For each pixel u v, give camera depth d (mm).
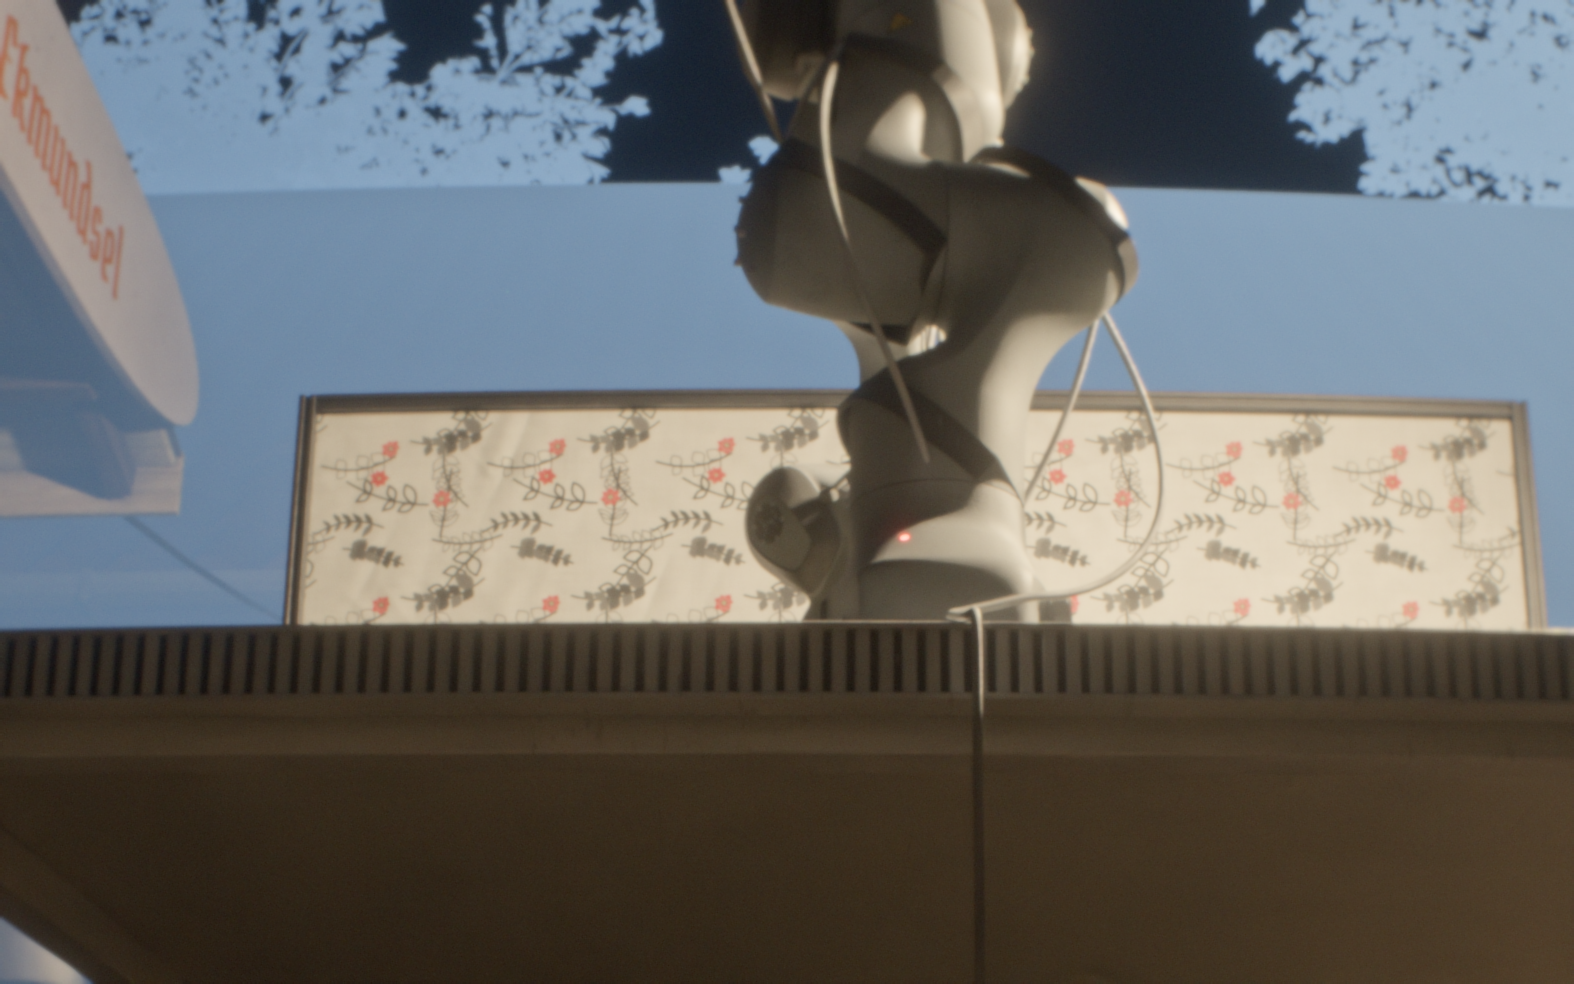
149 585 6362
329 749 1369
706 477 2779
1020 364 1545
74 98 3081
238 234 10143
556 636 1338
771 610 2743
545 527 2771
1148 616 2731
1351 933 1949
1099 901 1853
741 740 1364
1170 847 1697
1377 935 1955
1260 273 9626
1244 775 1526
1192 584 2738
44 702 1337
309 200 10629
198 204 10633
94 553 6597
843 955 2046
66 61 3036
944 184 1550
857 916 1909
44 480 3815
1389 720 1358
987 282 1542
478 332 8470
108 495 3784
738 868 1767
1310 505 2756
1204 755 1357
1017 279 1539
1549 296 9322
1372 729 1357
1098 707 1334
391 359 8322
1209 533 2751
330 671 1337
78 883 1826
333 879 1809
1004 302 1534
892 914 1901
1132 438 2778
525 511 2776
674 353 8277
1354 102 26138
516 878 1801
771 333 8608
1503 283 9366
